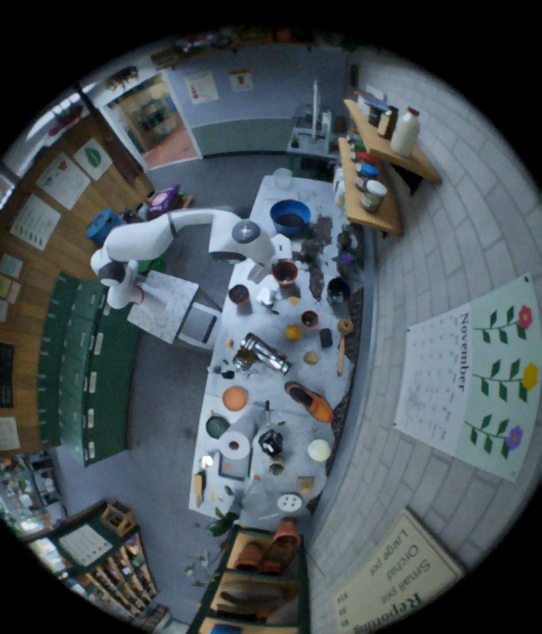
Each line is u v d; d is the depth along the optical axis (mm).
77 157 680
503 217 90
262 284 1015
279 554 724
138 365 1997
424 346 410
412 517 205
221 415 929
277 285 1005
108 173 1202
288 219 1031
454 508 120
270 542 755
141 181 1752
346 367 899
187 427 1821
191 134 1937
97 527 1114
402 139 209
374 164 614
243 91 1108
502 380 134
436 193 296
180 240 2210
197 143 2163
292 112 1441
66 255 1171
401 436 416
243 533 787
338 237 959
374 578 139
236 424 789
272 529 778
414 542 143
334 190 1052
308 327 869
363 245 986
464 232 230
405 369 489
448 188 235
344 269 882
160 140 2910
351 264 863
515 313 112
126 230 399
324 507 685
